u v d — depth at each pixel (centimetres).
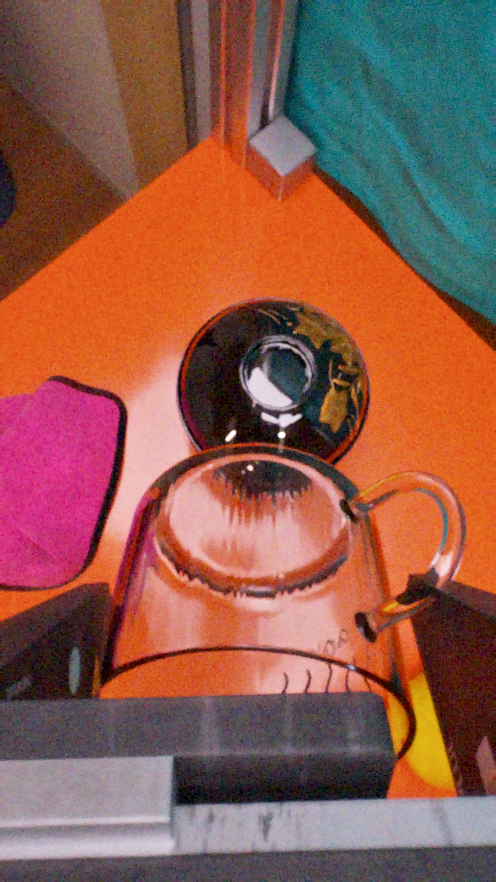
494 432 49.0
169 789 6.9
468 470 48.4
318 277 50.9
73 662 13.6
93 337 49.5
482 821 7.0
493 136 35.8
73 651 13.7
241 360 37.2
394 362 49.8
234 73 43.4
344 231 51.7
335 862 6.7
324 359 38.5
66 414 46.7
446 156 40.0
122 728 7.4
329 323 40.0
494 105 34.4
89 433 46.9
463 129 37.4
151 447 48.1
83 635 14.7
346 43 40.3
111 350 49.4
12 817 6.7
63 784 6.9
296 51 44.6
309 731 7.3
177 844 6.9
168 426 48.4
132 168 123.7
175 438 48.3
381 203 49.9
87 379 48.9
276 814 7.1
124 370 49.1
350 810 7.2
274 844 6.9
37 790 6.9
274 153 48.8
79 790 6.9
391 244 65.8
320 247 51.4
